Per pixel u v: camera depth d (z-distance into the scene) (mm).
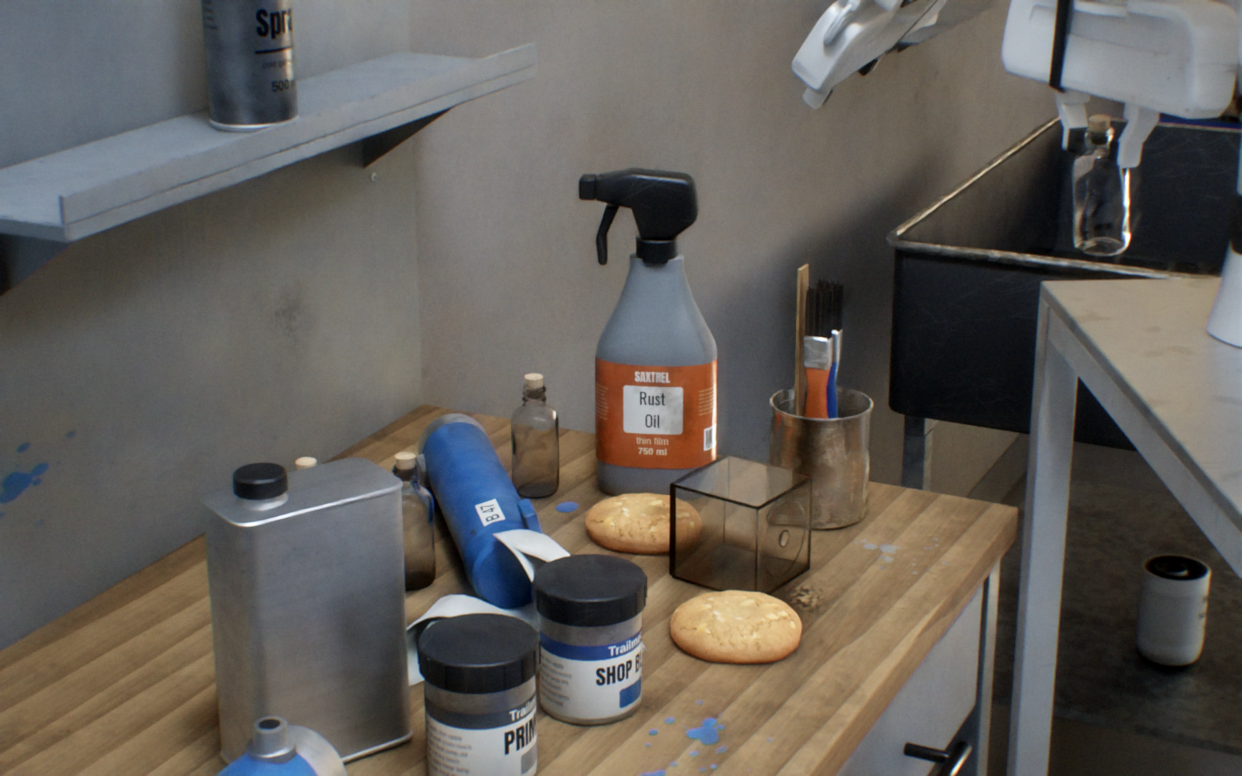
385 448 1795
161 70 1493
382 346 1827
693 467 1670
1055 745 3117
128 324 1500
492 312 2029
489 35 1944
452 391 1978
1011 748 2350
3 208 1255
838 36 1663
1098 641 2970
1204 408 1800
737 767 1271
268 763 1107
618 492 1684
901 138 3136
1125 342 1978
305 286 1702
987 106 3547
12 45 1350
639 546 1574
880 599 1502
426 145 1868
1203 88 1362
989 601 1676
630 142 2261
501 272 2034
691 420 1655
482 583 1464
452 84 1599
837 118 2861
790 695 1361
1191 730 2720
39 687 1372
